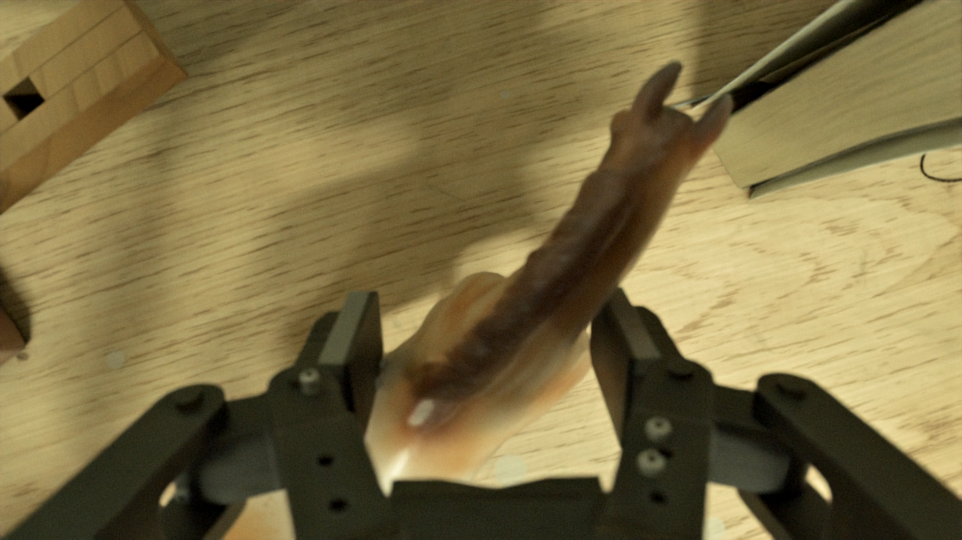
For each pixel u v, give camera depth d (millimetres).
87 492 84
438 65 270
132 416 262
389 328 264
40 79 172
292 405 104
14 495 260
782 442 103
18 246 265
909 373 263
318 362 118
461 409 135
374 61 270
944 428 262
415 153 268
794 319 264
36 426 261
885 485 83
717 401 111
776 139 219
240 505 112
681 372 109
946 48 136
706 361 263
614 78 269
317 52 270
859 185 267
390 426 141
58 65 172
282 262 265
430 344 141
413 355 143
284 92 269
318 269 265
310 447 86
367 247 265
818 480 261
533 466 261
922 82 148
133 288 264
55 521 79
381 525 72
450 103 269
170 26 270
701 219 266
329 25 270
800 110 197
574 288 118
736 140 245
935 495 81
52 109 171
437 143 268
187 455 95
